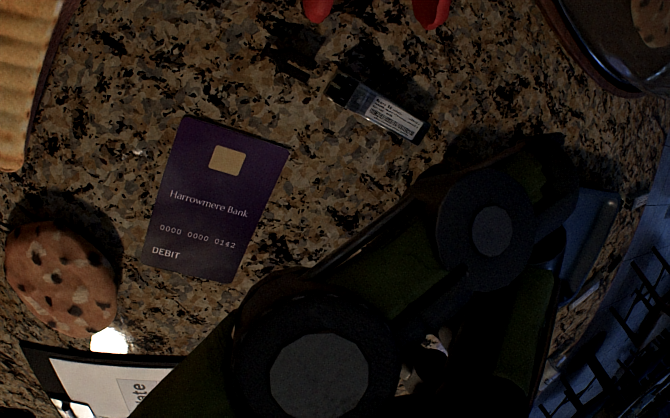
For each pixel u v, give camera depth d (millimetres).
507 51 190
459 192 54
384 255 57
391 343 51
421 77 189
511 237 56
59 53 132
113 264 200
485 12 175
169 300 223
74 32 130
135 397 258
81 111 152
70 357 223
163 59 153
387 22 169
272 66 168
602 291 377
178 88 162
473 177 54
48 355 217
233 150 184
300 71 165
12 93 115
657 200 1730
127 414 268
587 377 2980
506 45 188
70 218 178
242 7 150
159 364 245
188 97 166
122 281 207
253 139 184
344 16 163
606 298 2079
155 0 137
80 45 135
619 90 203
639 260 2022
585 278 312
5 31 100
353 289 55
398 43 176
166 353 246
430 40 179
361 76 181
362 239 60
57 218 175
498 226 55
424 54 182
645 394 1663
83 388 241
